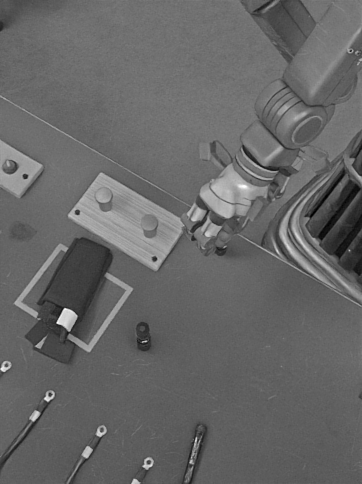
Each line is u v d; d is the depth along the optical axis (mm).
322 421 1204
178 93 2401
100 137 2326
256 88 2415
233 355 1246
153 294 1287
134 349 1246
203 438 1180
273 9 1132
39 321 1245
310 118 965
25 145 1407
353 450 1187
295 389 1224
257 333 1262
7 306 1273
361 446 1189
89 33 2494
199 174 2278
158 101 2386
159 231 1325
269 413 1207
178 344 1251
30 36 2484
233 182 1022
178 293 1289
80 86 2404
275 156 993
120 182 1378
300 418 1205
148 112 2368
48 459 1171
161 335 1257
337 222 1822
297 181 2275
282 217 2026
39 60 2444
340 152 2321
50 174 1382
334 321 1274
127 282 1296
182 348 1249
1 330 1256
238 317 1273
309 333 1264
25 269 1302
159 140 2325
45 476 1161
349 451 1186
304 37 1182
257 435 1193
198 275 1304
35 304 1276
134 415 1201
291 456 1180
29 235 1329
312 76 945
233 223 1111
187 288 1293
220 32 2508
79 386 1219
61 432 1188
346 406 1215
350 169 1671
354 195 1755
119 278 1299
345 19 919
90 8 2539
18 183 1357
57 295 1243
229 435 1192
